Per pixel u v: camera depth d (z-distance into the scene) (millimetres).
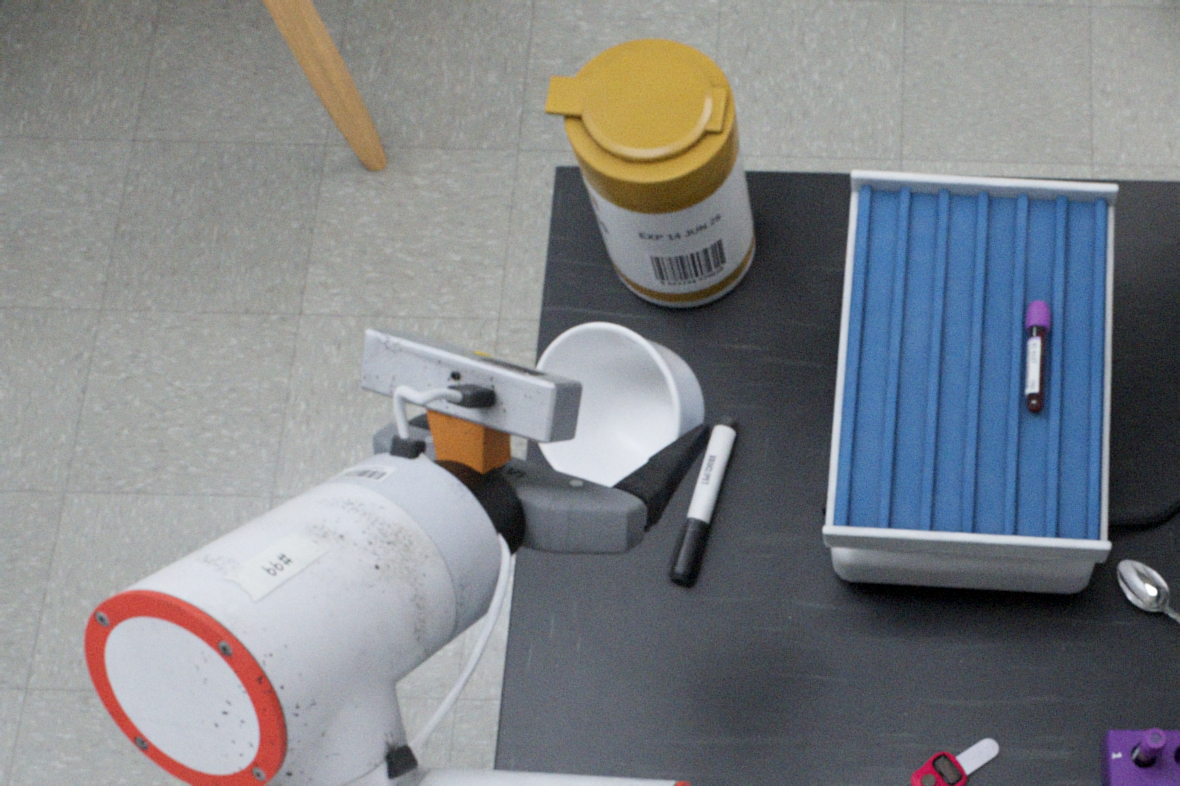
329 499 518
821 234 1108
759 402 1068
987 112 2213
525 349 2095
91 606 1981
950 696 1009
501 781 547
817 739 999
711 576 1031
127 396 2068
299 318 2105
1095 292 960
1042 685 1011
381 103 2206
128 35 2234
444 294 2118
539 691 1006
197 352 2088
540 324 1084
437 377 567
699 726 1001
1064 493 927
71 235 2138
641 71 948
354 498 522
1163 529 1044
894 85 2225
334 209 2155
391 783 530
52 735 1931
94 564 1998
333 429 2057
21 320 2099
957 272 970
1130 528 1044
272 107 2202
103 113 2196
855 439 936
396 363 571
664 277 1045
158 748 490
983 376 949
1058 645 1020
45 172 2167
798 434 1062
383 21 2247
